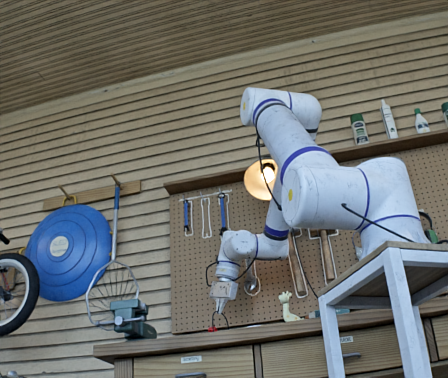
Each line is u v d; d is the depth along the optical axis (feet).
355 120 7.997
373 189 3.984
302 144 4.518
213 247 7.880
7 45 8.972
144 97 9.863
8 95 10.169
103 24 8.763
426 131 7.607
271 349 5.163
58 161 9.712
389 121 7.856
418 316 4.337
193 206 8.316
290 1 8.578
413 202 4.053
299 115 5.729
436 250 3.490
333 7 8.735
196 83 9.680
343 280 3.888
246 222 7.929
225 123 9.061
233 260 6.785
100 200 8.959
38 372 7.753
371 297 4.290
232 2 8.535
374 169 4.151
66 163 9.615
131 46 9.278
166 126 9.386
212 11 8.694
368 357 4.867
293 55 9.345
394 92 8.426
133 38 9.108
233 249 6.425
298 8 8.733
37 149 10.014
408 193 4.061
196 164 8.808
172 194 8.534
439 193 7.300
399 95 8.397
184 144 9.076
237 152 8.712
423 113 8.118
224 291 6.760
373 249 3.855
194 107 9.435
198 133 9.100
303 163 4.068
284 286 7.292
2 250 9.074
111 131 9.689
